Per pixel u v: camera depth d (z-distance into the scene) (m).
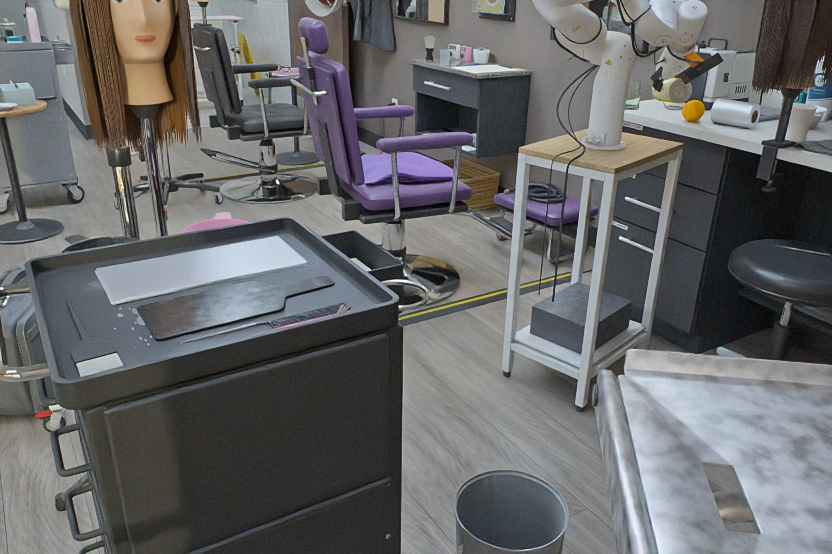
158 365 0.758
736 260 1.996
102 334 0.858
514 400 2.209
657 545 0.456
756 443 0.555
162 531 0.823
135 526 0.802
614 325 2.253
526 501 1.457
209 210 3.826
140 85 1.291
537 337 2.273
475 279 3.049
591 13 1.859
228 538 0.875
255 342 0.810
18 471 1.867
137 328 0.874
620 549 0.481
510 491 1.462
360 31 4.628
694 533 0.466
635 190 2.493
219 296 0.951
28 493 1.791
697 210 2.285
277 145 5.191
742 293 2.461
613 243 2.636
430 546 1.651
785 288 1.856
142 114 1.338
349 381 0.888
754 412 0.594
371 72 5.017
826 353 2.509
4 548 1.624
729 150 2.164
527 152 2.012
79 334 0.852
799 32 1.764
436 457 1.948
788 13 1.756
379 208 2.607
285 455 0.877
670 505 0.490
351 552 1.020
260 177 4.156
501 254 3.316
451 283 2.967
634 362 0.653
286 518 0.908
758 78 1.870
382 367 0.908
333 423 0.899
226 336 0.859
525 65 3.599
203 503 0.839
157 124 1.452
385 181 2.731
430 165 2.862
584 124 3.324
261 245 1.124
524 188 2.064
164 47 1.263
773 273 1.886
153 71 1.297
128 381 0.747
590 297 2.004
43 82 3.563
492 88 3.482
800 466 0.531
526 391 2.257
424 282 2.938
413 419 2.108
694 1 1.885
